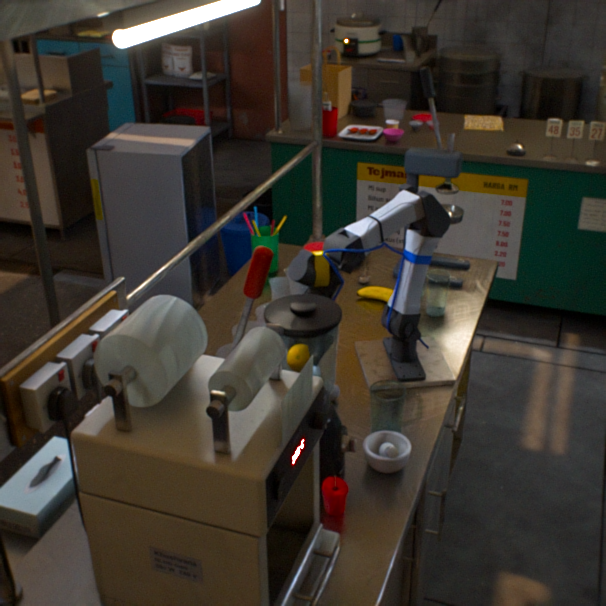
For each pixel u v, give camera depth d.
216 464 1.114
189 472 1.129
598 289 3.731
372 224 1.762
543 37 5.700
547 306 3.854
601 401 3.380
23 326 3.994
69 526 1.531
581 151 3.649
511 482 2.930
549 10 5.616
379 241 1.782
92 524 1.255
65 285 4.399
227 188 5.773
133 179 3.730
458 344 2.120
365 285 2.434
